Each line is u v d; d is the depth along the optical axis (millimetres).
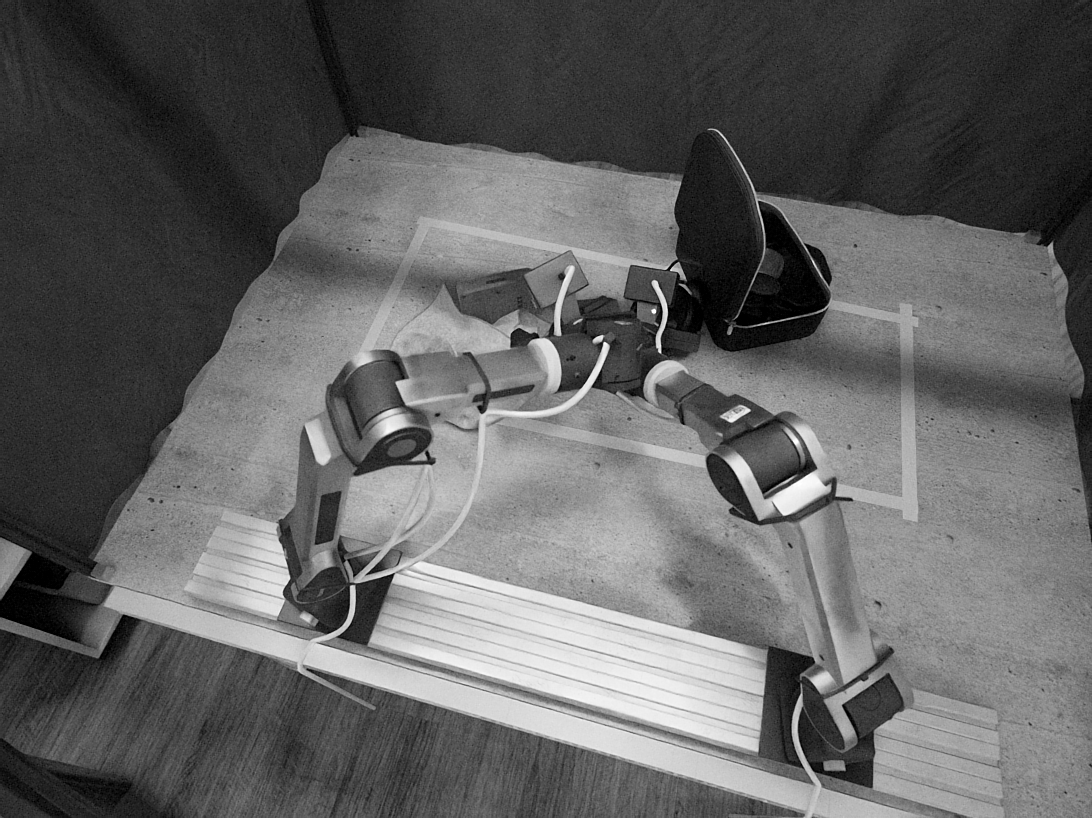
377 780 1595
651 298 915
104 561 992
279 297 1236
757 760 838
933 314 1175
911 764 796
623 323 706
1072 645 895
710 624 922
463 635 886
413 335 1141
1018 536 972
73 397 915
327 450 618
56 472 924
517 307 1168
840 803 815
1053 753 832
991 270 1221
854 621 662
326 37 1266
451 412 633
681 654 865
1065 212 1177
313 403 1119
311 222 1331
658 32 1126
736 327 1092
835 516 625
